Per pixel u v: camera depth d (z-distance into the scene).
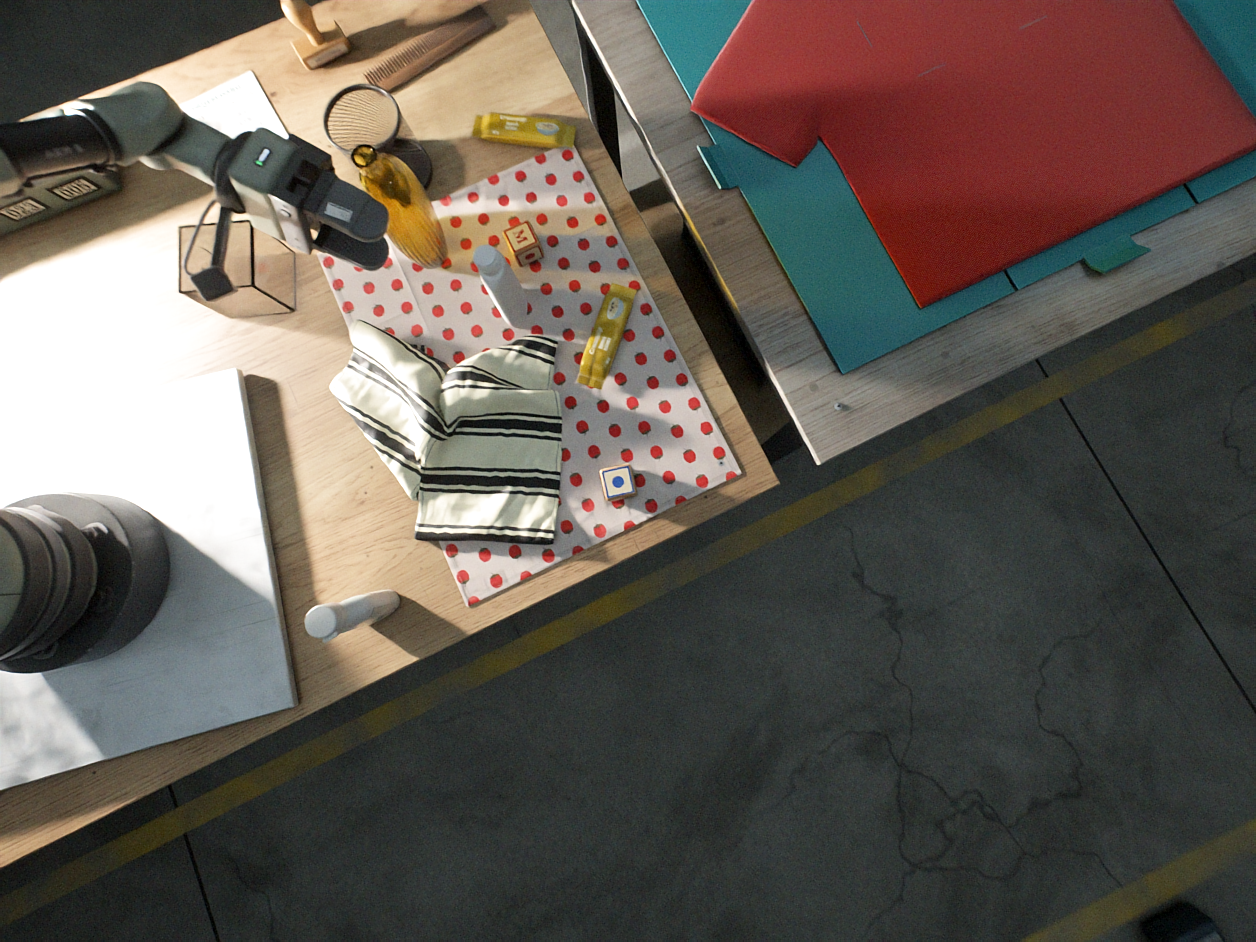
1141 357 1.572
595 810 1.422
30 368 0.699
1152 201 0.710
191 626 0.641
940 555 1.502
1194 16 0.744
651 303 0.703
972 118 0.723
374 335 0.667
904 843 1.406
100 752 0.624
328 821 1.424
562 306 0.703
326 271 0.712
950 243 0.700
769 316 0.701
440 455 0.664
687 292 1.380
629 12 0.762
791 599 1.490
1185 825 1.409
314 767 1.442
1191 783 1.421
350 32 0.761
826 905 1.389
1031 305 0.700
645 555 1.509
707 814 1.419
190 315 0.707
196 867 1.413
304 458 0.681
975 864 1.399
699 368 0.692
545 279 0.709
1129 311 0.698
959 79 0.731
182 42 1.732
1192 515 1.512
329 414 0.688
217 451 0.669
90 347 0.702
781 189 0.717
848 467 1.537
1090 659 1.463
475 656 1.476
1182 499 1.518
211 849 1.418
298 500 0.674
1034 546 1.504
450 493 0.667
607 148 1.180
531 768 1.437
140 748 0.624
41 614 0.544
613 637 1.480
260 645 0.637
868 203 0.710
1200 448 1.536
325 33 0.736
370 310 0.705
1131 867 1.396
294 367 0.697
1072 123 0.721
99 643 0.597
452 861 1.409
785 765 1.433
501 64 0.752
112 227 0.724
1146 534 1.506
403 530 0.668
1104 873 1.395
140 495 0.662
